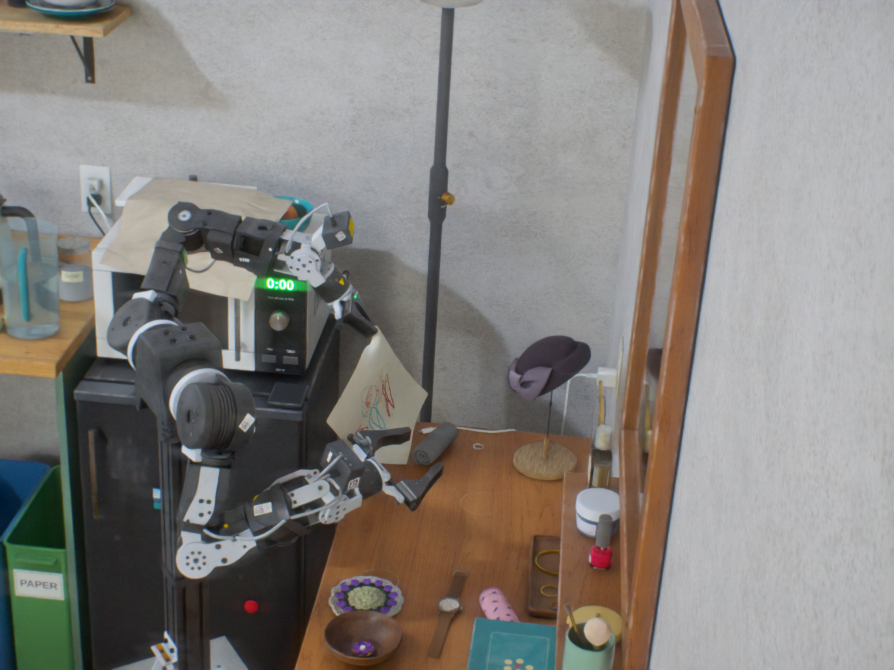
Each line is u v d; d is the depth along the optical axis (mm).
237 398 2208
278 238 2521
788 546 888
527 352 2670
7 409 3626
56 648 3336
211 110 3241
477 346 3433
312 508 2279
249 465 3006
